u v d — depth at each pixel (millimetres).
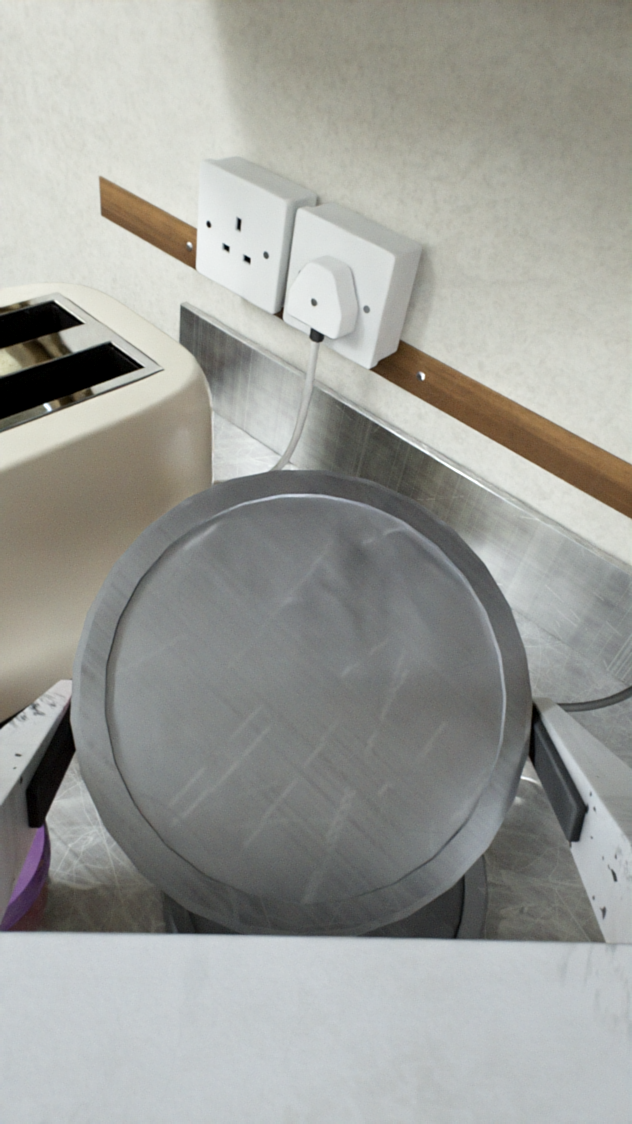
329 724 137
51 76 677
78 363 436
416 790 136
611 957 75
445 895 423
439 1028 67
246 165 569
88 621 135
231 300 666
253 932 125
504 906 440
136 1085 61
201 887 125
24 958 71
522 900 444
